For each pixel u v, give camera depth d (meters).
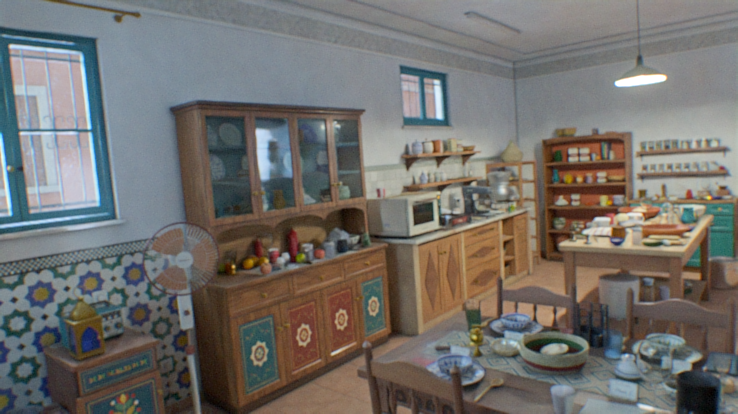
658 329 3.526
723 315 1.931
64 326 2.523
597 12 4.957
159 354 3.129
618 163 6.432
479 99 6.422
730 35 5.481
